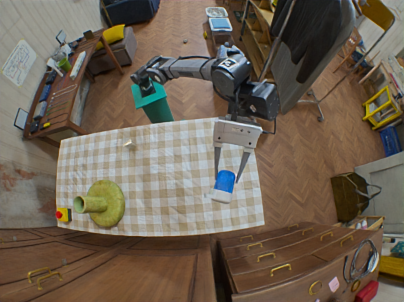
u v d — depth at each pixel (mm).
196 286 338
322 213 1386
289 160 1539
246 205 652
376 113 1504
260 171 1504
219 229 624
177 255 594
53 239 581
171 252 641
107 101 1699
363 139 1644
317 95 1792
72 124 906
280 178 1488
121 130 734
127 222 619
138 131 733
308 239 825
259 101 286
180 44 1971
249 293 427
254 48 1835
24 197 694
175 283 356
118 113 1652
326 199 1427
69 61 977
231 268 687
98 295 234
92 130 1593
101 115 1646
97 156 695
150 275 401
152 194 657
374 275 379
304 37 621
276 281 476
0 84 388
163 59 479
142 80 617
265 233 1229
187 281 369
